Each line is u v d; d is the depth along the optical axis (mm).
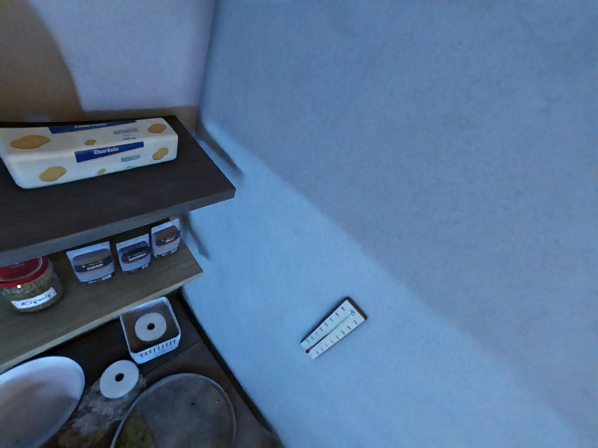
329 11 293
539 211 217
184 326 946
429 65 243
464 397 316
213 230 653
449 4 217
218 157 543
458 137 245
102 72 381
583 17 174
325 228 398
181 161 429
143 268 579
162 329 814
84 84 376
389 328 369
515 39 196
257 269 563
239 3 383
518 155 216
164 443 699
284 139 403
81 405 694
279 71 370
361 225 353
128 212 324
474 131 234
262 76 396
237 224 565
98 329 843
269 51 372
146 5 361
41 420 656
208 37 453
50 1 306
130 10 354
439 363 328
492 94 216
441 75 239
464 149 245
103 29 349
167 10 382
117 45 371
